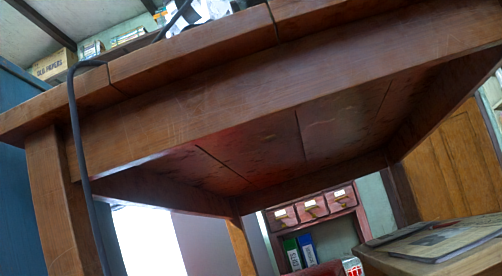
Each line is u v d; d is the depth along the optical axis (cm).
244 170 105.3
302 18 40.2
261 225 268.7
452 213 252.0
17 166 51.9
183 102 44.4
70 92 37.4
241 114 43.2
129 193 64.9
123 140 44.6
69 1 265.3
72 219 42.3
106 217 75.0
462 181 254.4
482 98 263.2
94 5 281.2
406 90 78.3
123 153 44.3
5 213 46.0
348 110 79.7
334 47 43.3
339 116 82.1
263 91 43.4
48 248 41.5
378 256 80.1
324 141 100.9
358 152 136.3
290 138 87.3
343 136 102.2
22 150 54.3
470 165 255.5
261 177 123.2
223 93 44.0
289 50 43.9
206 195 116.0
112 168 44.2
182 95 44.6
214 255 164.4
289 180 145.4
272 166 111.6
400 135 119.0
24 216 50.0
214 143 73.7
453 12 42.2
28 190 53.0
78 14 283.6
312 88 42.7
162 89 45.1
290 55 43.8
